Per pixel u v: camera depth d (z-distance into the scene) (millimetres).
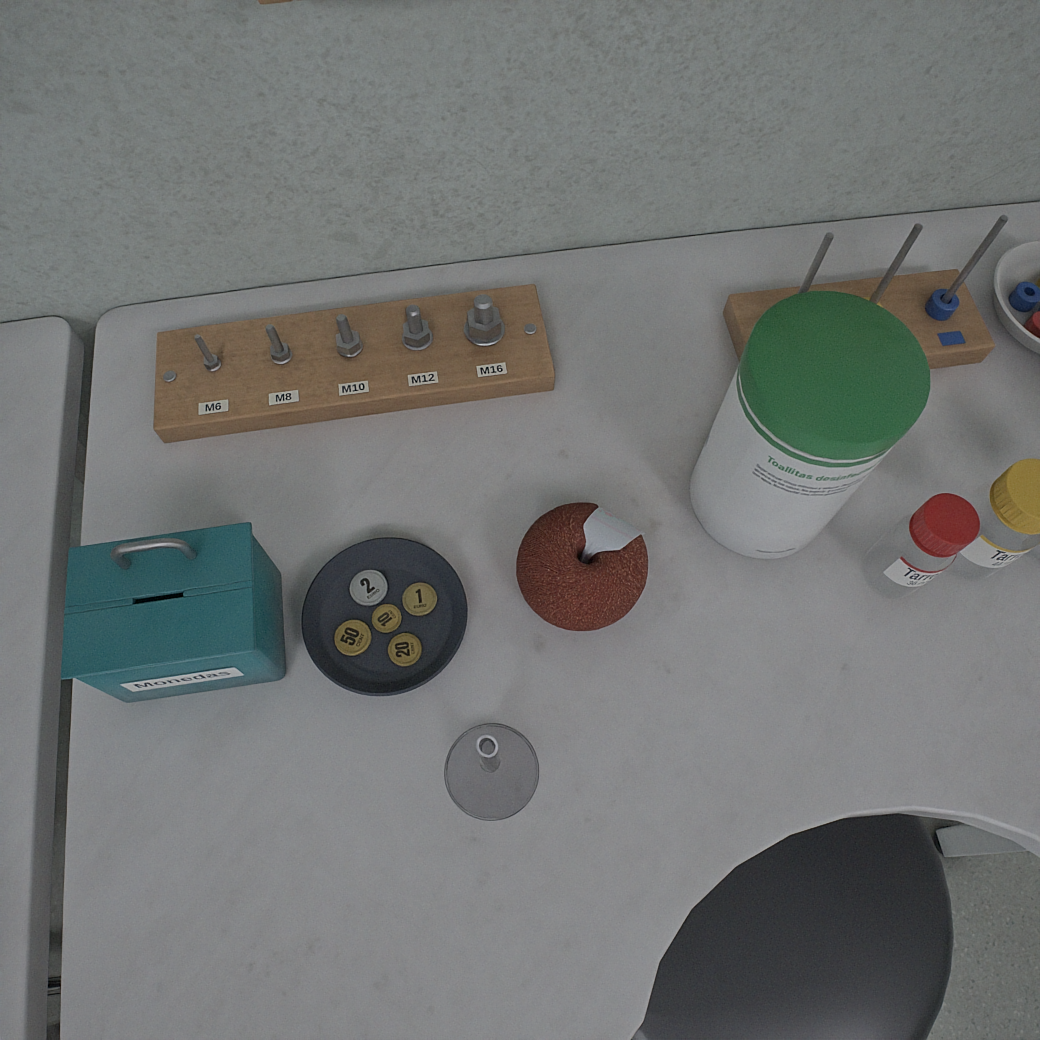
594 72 544
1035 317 643
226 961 466
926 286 650
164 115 518
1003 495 498
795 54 554
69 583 478
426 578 558
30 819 497
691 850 496
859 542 582
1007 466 610
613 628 554
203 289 668
